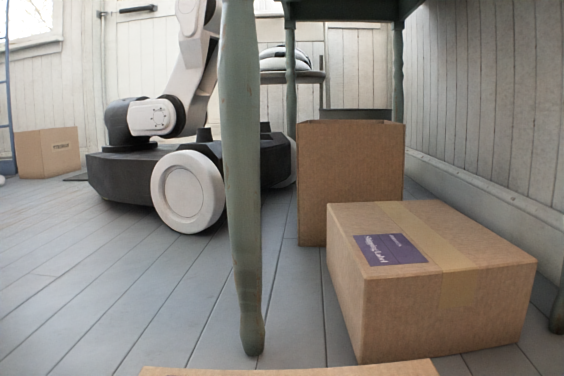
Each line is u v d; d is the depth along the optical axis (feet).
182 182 2.671
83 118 6.428
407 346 1.234
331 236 1.942
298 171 2.383
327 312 1.642
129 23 6.411
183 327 1.501
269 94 6.266
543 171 1.953
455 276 1.182
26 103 6.380
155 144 4.082
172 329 1.480
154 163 2.954
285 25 4.120
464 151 3.190
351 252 1.392
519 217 2.149
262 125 3.902
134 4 6.300
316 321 1.568
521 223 2.122
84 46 6.065
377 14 4.058
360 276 1.226
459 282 1.189
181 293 1.810
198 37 3.062
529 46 2.002
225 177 1.168
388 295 1.180
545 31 1.807
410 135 5.068
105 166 3.236
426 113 4.295
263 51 4.834
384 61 6.082
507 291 1.217
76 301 1.648
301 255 2.331
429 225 1.663
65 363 1.171
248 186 1.155
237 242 1.197
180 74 3.352
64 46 6.120
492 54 2.520
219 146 2.844
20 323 1.386
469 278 1.189
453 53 3.308
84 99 6.282
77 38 6.086
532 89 2.024
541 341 1.264
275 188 4.345
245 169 1.138
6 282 1.764
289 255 2.333
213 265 2.173
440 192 3.712
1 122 6.482
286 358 1.309
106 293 1.760
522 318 1.253
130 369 1.192
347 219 1.793
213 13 3.086
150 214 3.272
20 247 2.324
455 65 3.285
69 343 1.300
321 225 2.434
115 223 2.983
